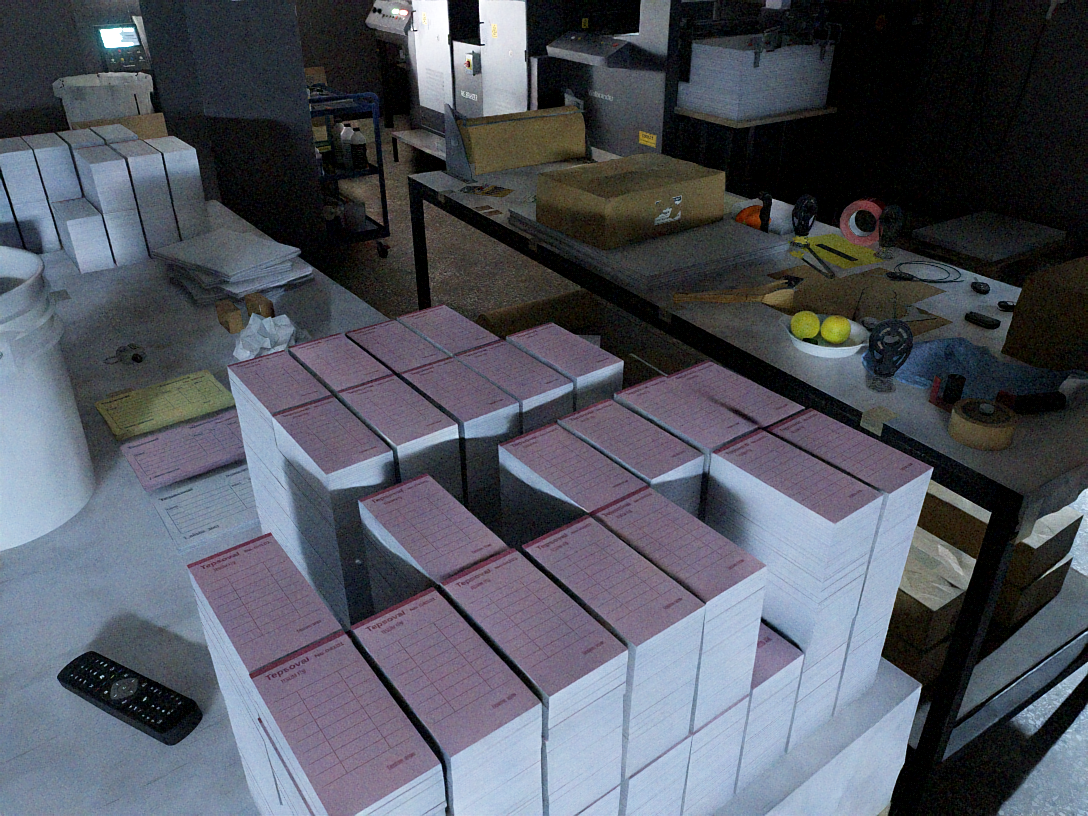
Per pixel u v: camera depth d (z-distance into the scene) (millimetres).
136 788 878
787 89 4694
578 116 3279
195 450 1419
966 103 5214
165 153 2194
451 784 565
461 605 671
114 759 909
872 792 1031
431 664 618
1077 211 4834
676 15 4549
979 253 4561
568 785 654
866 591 860
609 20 5665
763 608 865
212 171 3370
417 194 3171
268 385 1006
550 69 5467
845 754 918
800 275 2260
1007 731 2062
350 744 559
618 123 5146
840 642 876
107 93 5154
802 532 787
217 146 3282
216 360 1742
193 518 1254
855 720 944
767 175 5586
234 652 642
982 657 1981
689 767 768
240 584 696
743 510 844
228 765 901
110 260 2215
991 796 1910
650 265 2201
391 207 5930
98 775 892
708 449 863
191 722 934
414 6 6592
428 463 917
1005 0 4858
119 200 2171
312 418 937
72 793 873
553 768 630
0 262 1265
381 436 911
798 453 852
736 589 697
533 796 630
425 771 541
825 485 804
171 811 855
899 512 828
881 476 821
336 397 996
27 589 1144
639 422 914
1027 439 1543
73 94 5137
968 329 1958
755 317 2028
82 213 2172
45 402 1192
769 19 4442
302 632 648
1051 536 1991
